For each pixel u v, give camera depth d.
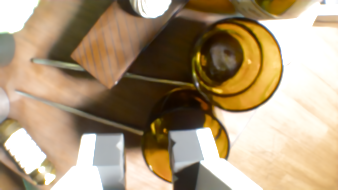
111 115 0.303
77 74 0.292
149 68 0.285
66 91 0.299
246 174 1.118
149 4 0.207
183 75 0.285
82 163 0.078
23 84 0.300
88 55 0.238
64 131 0.313
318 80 0.981
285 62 0.274
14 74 0.297
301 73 0.979
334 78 0.972
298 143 1.064
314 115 1.023
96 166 0.077
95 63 0.240
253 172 1.114
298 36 0.264
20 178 1.221
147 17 0.229
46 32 0.280
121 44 0.235
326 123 1.030
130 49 0.236
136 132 0.300
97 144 0.085
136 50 0.236
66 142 0.318
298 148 1.070
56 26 0.278
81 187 0.071
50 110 0.307
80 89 0.297
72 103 0.302
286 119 1.037
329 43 0.933
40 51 0.287
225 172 0.075
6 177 1.233
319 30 0.923
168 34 0.274
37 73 0.295
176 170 0.082
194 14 0.267
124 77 0.290
